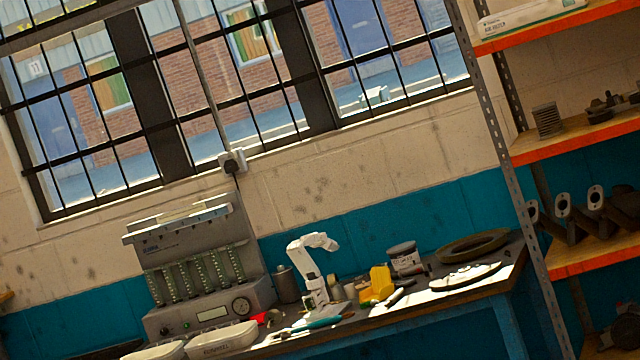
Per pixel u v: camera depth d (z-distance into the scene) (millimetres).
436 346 5508
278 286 5396
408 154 5390
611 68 5145
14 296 5909
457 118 5319
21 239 5850
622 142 5187
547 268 4837
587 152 5227
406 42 5350
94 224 5757
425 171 5387
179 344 5130
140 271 5746
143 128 5658
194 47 5484
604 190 5237
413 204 5422
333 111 5505
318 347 4867
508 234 5274
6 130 5826
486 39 4798
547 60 5196
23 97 5758
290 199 5535
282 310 5349
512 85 5213
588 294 5326
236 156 5498
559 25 4636
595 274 5305
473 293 4667
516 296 5394
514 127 5274
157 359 5044
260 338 5015
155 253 5590
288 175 5518
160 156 5711
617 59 5137
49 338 5908
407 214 5436
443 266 5131
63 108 5725
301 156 5492
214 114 5512
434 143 5358
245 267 5511
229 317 5397
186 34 5476
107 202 5805
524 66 5221
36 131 5773
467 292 4671
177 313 5446
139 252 5606
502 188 5328
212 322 5418
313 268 4979
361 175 5449
